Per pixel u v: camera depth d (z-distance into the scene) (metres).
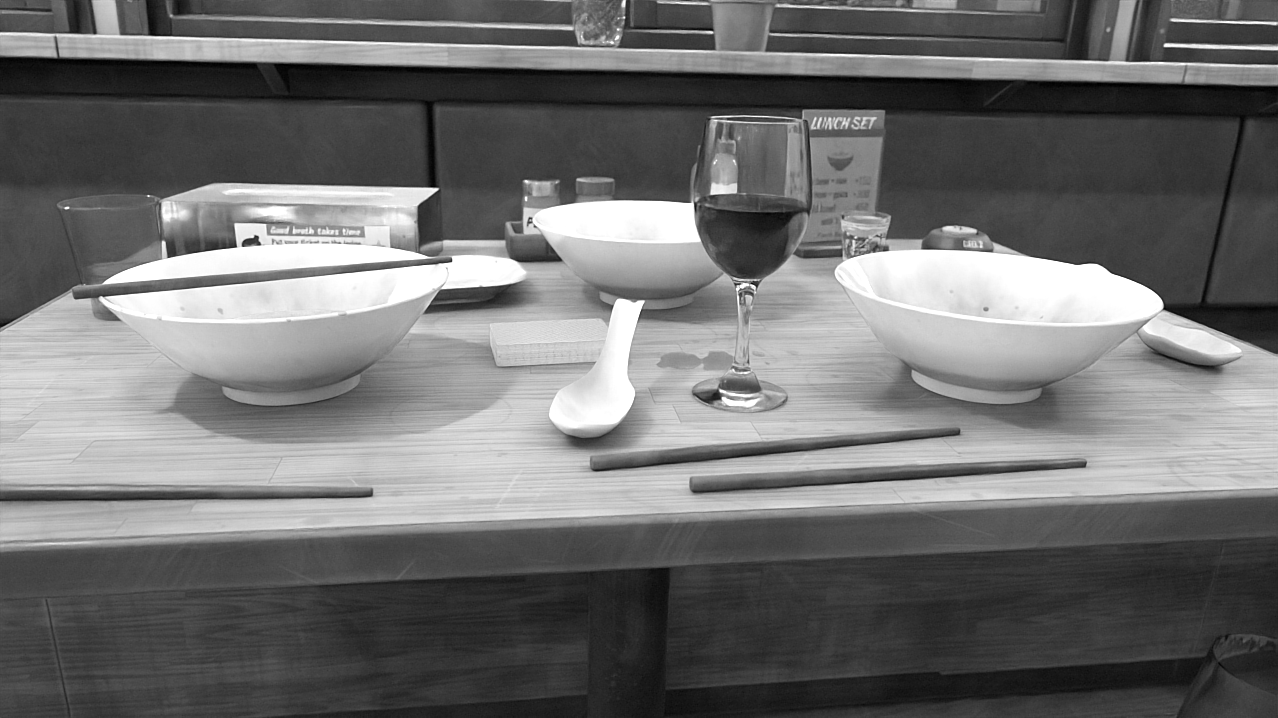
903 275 0.710
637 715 0.865
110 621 1.142
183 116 1.339
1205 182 1.587
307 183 1.391
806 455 0.523
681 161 1.455
